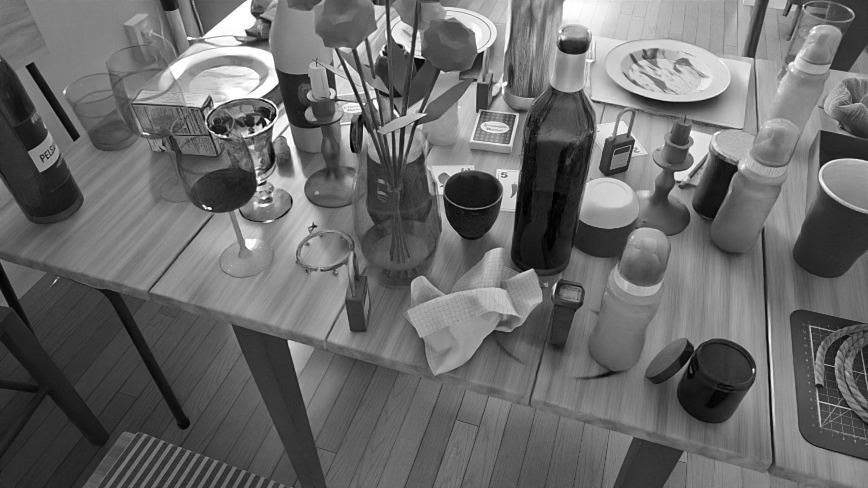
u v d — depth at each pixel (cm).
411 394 150.2
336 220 83.4
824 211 70.2
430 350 68.4
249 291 74.9
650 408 63.5
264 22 118.2
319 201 85.2
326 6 44.4
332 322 71.6
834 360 67.1
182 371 155.4
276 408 98.8
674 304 72.8
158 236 81.7
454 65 47.4
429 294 69.2
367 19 44.3
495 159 92.3
